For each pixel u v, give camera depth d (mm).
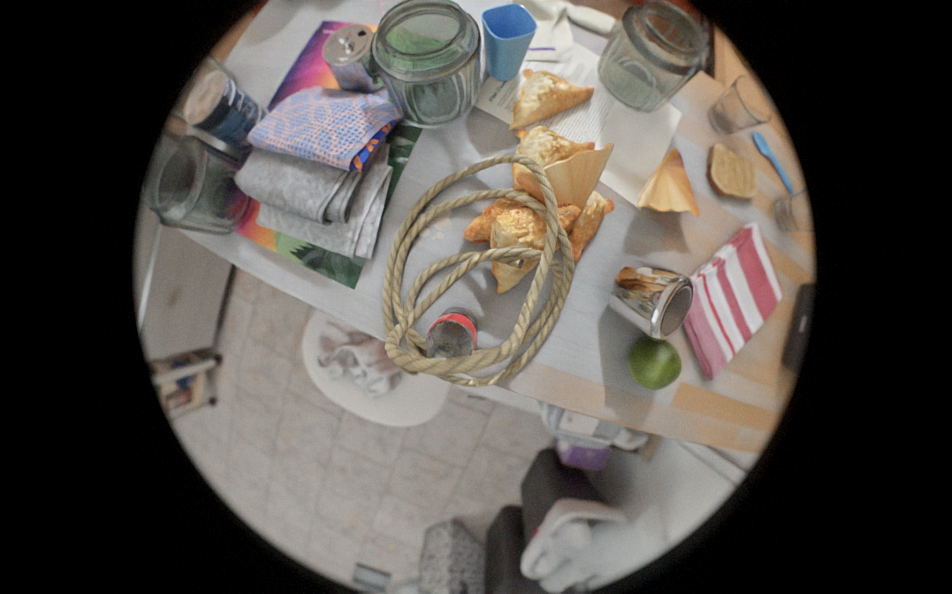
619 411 368
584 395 369
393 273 370
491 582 849
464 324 266
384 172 354
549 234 291
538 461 1188
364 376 643
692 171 380
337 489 1257
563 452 1118
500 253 303
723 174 365
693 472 719
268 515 1245
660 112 383
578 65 386
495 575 861
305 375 1281
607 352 371
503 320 374
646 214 378
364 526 1247
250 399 1276
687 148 382
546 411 821
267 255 378
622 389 369
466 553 1063
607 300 374
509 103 384
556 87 352
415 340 352
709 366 350
